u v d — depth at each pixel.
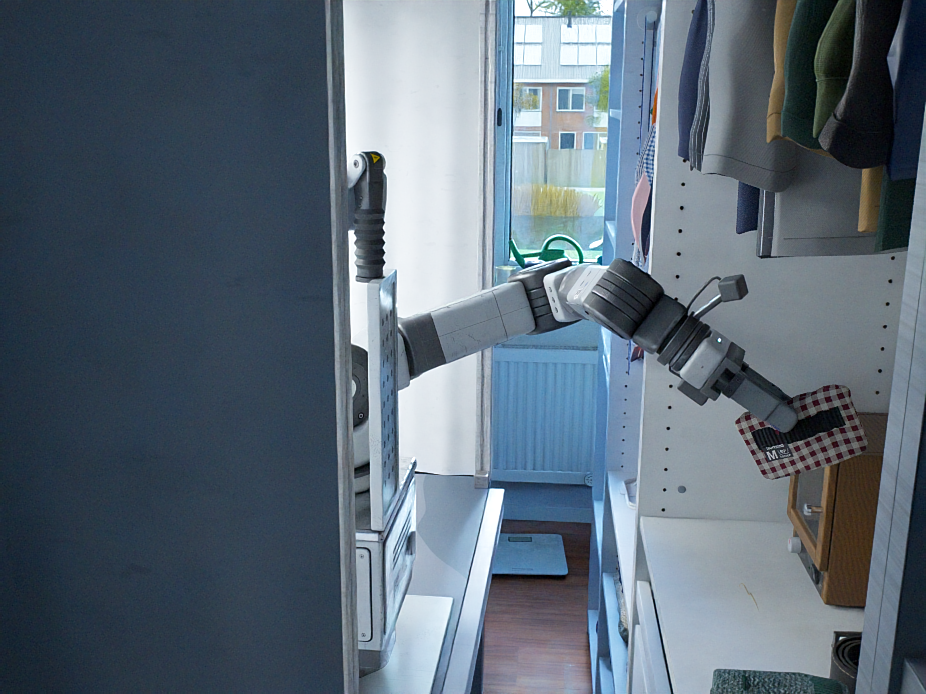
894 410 0.400
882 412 1.383
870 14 0.587
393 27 1.814
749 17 0.988
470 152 1.844
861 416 1.283
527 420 3.475
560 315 1.359
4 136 0.614
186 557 0.678
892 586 0.396
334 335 0.653
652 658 1.273
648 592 1.443
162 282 0.629
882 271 1.336
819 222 1.056
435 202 1.872
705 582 1.256
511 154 3.472
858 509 1.160
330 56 0.609
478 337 1.361
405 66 1.826
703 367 1.067
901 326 0.394
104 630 0.693
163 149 0.608
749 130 1.028
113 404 0.652
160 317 0.635
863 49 0.594
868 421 1.264
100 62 0.598
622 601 2.053
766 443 1.100
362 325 1.953
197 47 0.593
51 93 0.604
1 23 0.597
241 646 0.696
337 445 0.672
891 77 0.542
